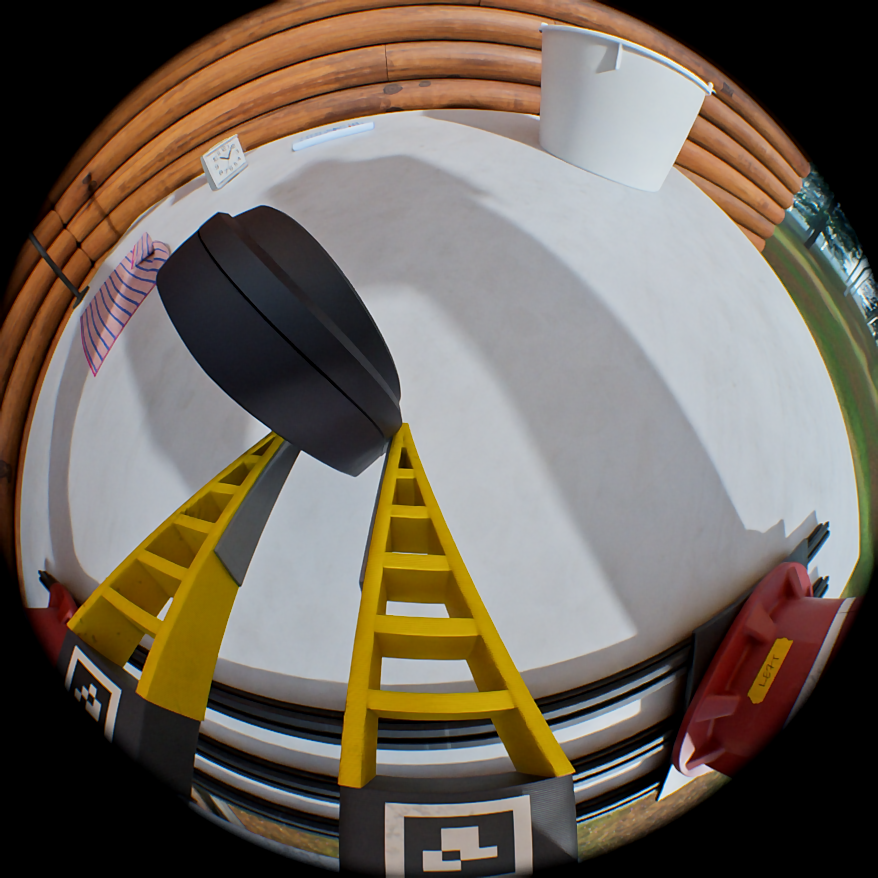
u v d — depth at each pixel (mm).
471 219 272
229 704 104
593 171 342
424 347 213
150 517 167
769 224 675
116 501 169
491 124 446
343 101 484
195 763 73
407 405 197
